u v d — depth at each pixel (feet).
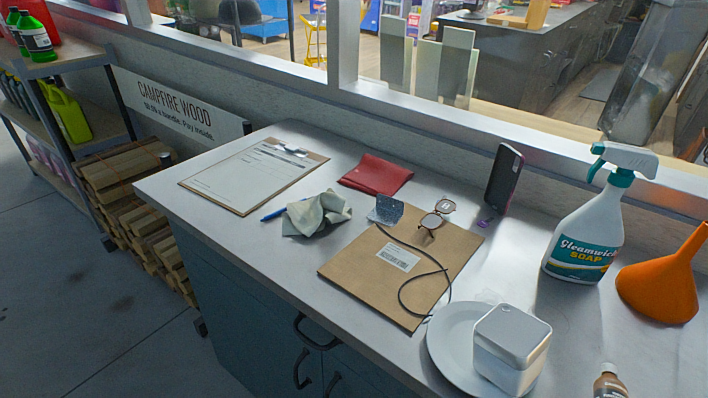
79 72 7.588
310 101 3.941
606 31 19.795
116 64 6.069
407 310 2.037
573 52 13.176
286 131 3.823
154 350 5.093
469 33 3.592
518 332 1.606
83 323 5.393
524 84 8.508
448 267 2.317
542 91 10.507
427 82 4.395
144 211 5.311
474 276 2.289
